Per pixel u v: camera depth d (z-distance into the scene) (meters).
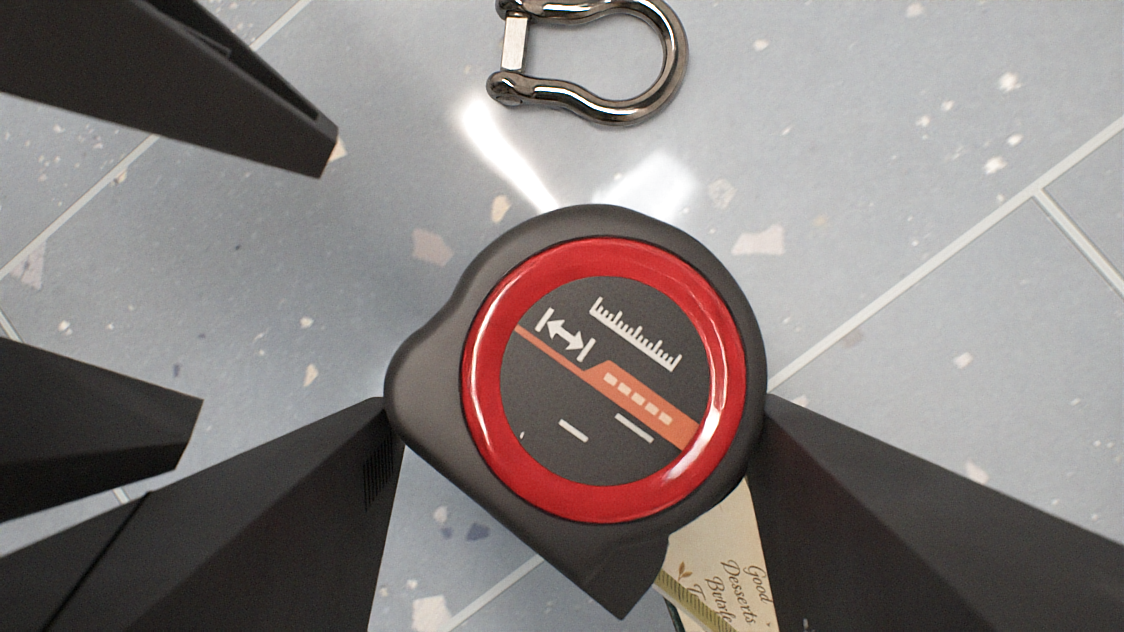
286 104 0.081
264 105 0.077
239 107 0.075
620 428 0.119
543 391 0.119
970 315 0.266
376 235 0.303
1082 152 0.261
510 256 0.118
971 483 0.085
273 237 0.310
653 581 0.122
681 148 0.284
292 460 0.098
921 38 0.270
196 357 0.315
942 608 0.062
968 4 0.268
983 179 0.266
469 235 0.296
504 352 0.118
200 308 0.315
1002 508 0.077
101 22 0.061
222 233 0.314
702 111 0.283
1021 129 0.265
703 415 0.120
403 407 0.118
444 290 0.298
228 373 0.312
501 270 0.118
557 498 0.118
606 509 0.119
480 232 0.296
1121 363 0.258
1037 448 0.262
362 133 0.304
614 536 0.120
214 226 0.314
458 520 0.295
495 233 0.295
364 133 0.304
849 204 0.273
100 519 0.078
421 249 0.300
